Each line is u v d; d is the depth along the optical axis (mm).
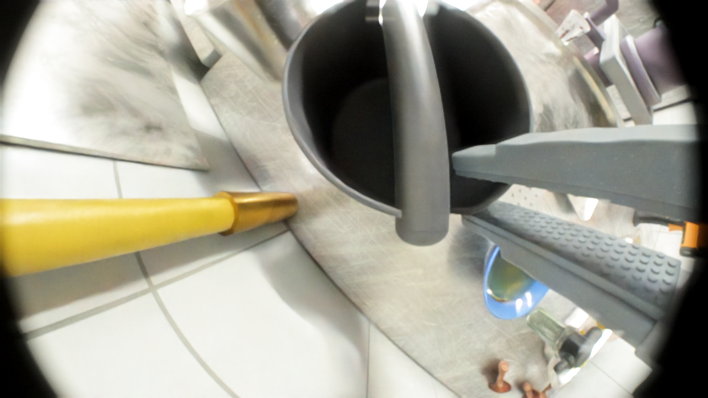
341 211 187
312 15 110
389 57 83
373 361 122
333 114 174
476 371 149
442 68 122
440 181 70
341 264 184
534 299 112
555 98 146
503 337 148
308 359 83
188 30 231
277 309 99
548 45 145
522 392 124
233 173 172
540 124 151
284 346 80
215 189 130
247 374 51
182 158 107
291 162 197
